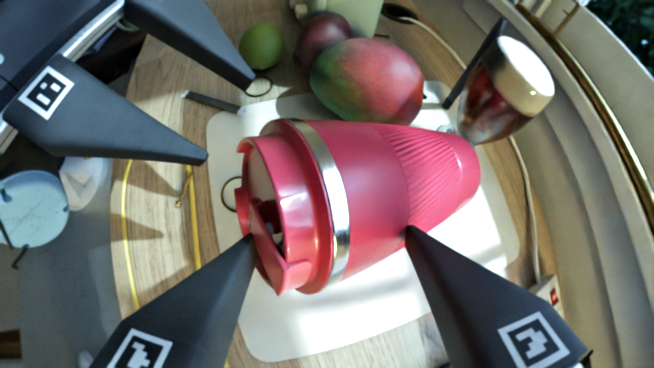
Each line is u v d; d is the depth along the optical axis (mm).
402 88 218
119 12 72
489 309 56
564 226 254
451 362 55
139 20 81
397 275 228
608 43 144
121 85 359
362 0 263
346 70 219
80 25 55
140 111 76
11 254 505
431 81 335
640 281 117
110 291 226
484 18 298
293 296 212
